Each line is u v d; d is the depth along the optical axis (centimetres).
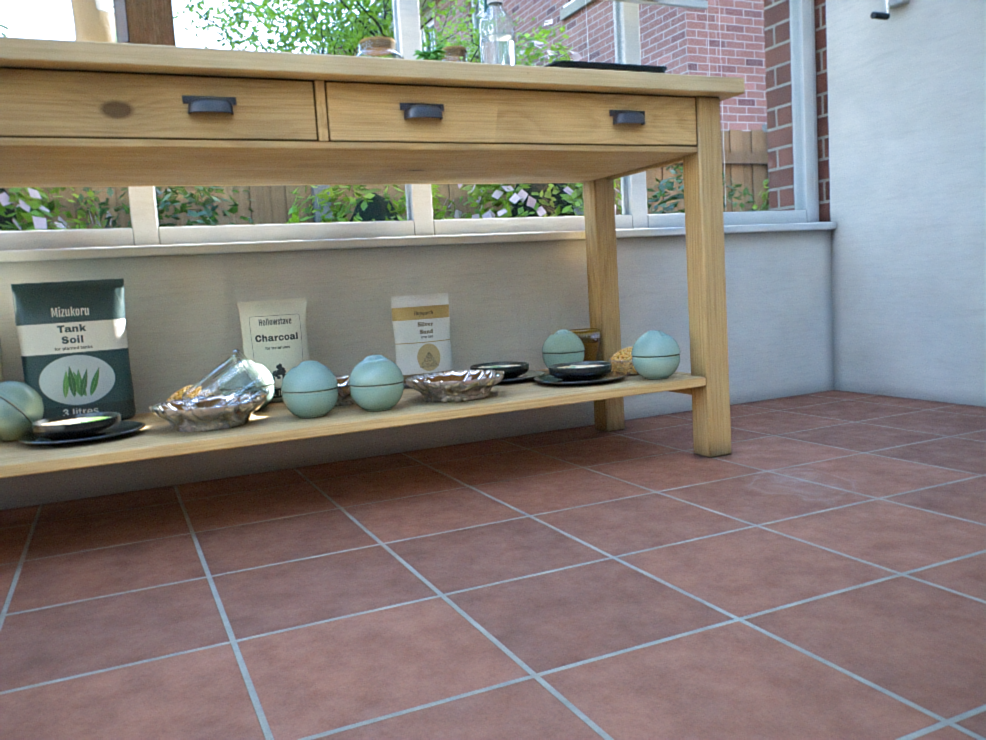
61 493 201.8
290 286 221.1
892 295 277.3
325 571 138.6
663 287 270.0
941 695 87.3
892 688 89.4
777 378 292.3
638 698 90.6
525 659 101.7
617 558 136.1
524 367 218.8
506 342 248.2
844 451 203.3
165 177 185.5
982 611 107.3
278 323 205.0
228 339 215.5
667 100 193.5
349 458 230.7
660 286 269.5
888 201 275.2
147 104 148.4
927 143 260.3
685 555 135.5
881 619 106.8
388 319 232.8
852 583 119.3
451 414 176.3
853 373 295.0
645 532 149.0
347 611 120.6
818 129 298.7
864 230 284.9
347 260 226.9
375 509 176.2
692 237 203.0
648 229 262.7
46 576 145.1
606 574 129.1
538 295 251.6
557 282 253.9
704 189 198.9
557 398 186.6
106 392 187.4
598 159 199.3
